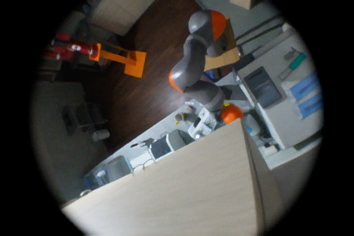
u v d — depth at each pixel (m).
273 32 1.539
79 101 3.150
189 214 0.132
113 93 2.924
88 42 1.869
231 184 0.143
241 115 0.731
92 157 2.741
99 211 0.326
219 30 0.717
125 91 2.758
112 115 3.025
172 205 0.171
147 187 0.328
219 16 0.698
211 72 1.848
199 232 0.099
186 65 0.572
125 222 0.188
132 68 2.590
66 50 1.474
